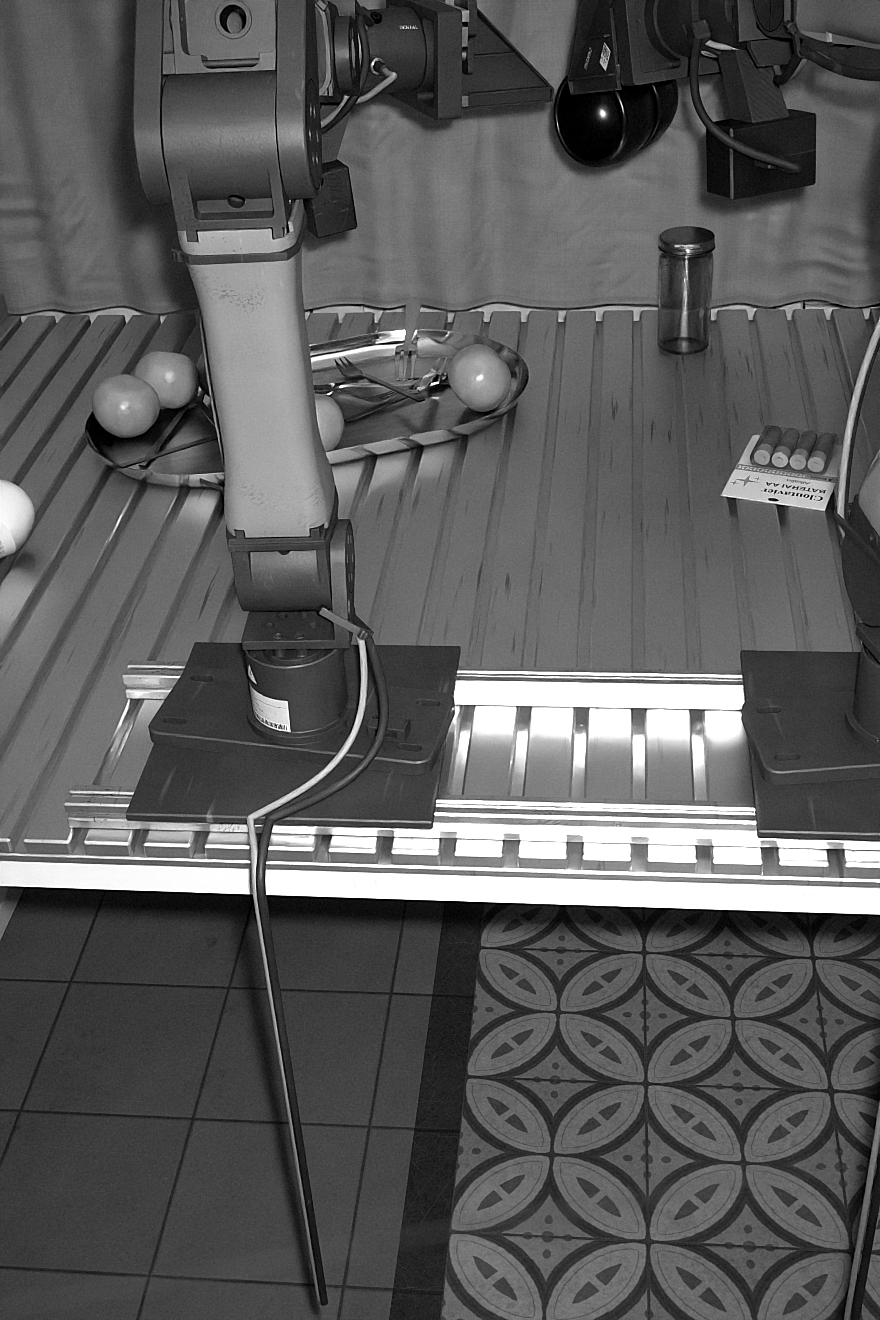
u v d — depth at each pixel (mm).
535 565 1249
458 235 1612
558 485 1330
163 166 789
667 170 1557
